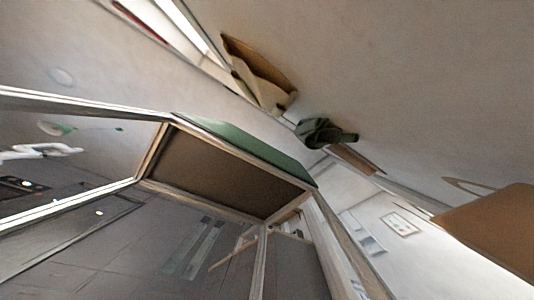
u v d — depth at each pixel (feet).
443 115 0.673
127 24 4.846
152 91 5.978
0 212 4.478
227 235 8.558
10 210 4.629
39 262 4.110
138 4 2.584
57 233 4.753
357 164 3.178
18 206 4.805
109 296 4.275
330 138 2.342
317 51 0.765
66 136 7.031
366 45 0.569
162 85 5.860
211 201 2.307
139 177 1.883
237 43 1.254
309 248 3.670
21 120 6.579
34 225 4.558
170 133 1.652
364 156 2.690
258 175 2.038
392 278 5.862
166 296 4.925
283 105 2.044
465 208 0.669
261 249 1.982
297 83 1.320
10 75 5.612
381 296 0.731
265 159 1.957
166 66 5.507
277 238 3.326
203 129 1.654
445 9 0.356
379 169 2.966
